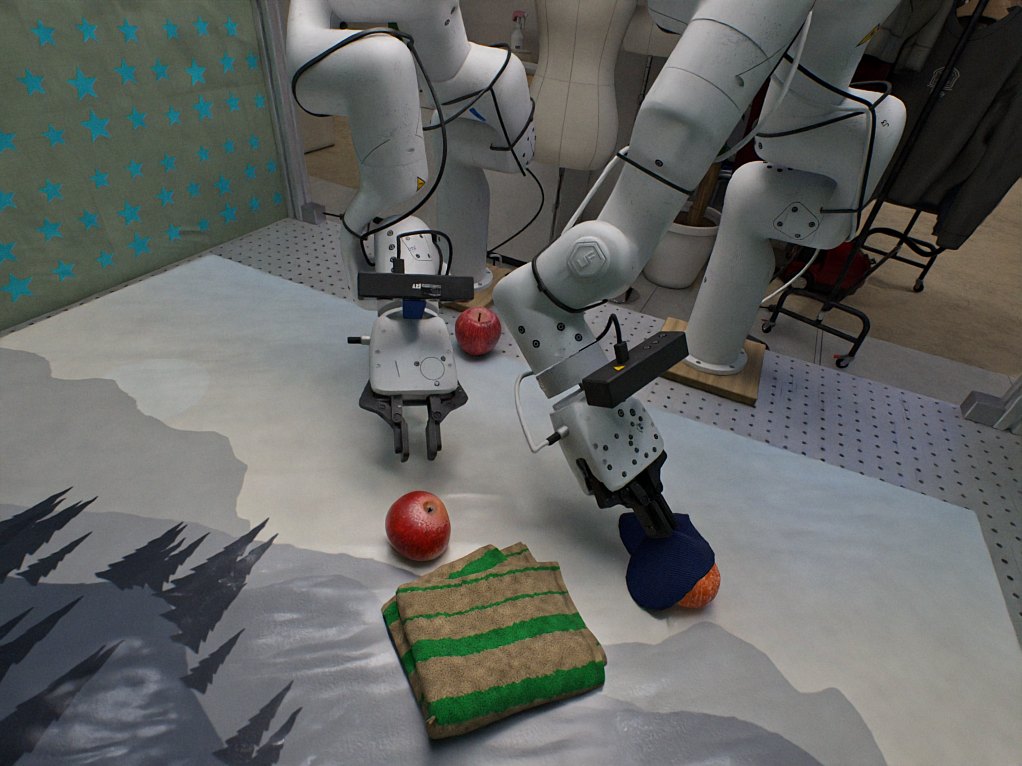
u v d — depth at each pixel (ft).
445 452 2.346
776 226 2.454
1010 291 10.707
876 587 2.012
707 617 1.850
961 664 1.810
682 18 1.628
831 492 2.375
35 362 2.563
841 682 1.721
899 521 2.280
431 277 1.932
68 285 2.933
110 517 1.944
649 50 7.045
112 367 2.585
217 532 1.934
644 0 6.629
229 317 3.008
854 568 2.069
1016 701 1.732
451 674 1.494
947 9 5.557
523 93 2.593
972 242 12.791
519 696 1.511
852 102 2.055
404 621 1.630
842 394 2.979
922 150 6.459
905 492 2.419
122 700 1.499
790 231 2.445
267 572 1.830
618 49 5.596
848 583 2.014
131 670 1.559
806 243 2.473
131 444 2.220
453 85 2.507
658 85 1.588
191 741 1.438
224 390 2.530
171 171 3.235
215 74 3.291
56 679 1.526
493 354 2.966
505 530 2.053
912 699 1.703
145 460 2.161
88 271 2.999
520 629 1.649
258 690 1.546
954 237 6.558
